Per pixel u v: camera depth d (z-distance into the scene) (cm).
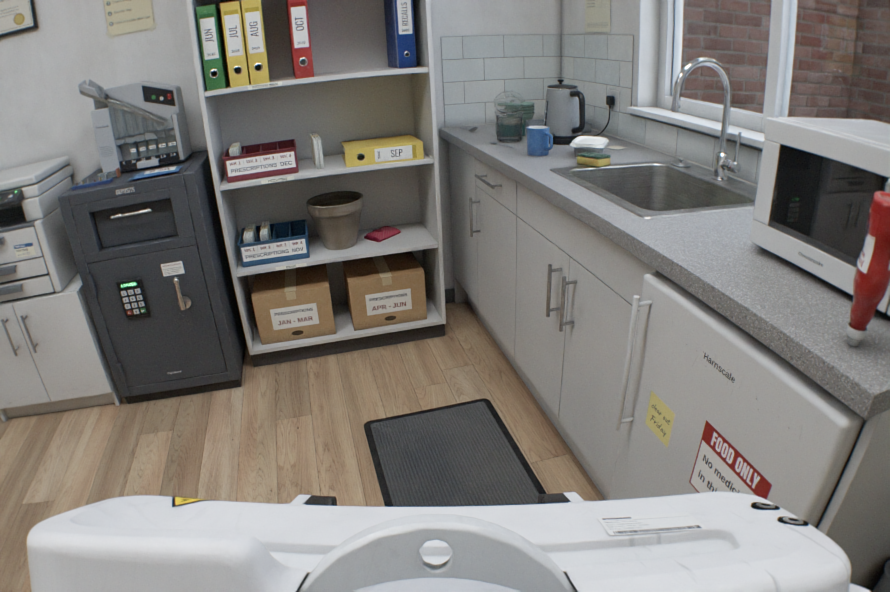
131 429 208.3
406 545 10.0
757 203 100.4
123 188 185.3
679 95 138.8
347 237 238.1
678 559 10.7
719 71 138.8
